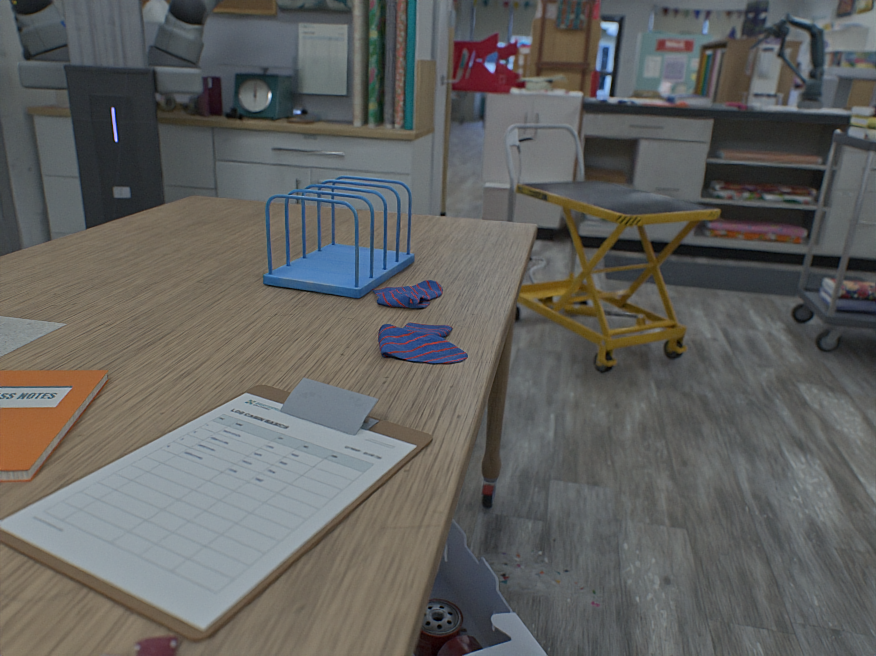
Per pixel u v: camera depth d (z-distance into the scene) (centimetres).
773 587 168.3
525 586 164.5
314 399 75.2
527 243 153.8
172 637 45.3
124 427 71.8
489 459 189.0
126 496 60.1
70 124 298.5
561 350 302.5
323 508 59.6
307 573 52.7
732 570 173.3
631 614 157.7
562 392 263.4
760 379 282.9
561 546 178.8
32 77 221.6
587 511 193.4
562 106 471.9
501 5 1522.0
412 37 271.0
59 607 48.6
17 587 50.3
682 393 267.3
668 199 289.4
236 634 47.0
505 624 130.9
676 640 151.2
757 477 213.8
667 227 459.0
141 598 49.2
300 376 85.0
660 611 159.0
